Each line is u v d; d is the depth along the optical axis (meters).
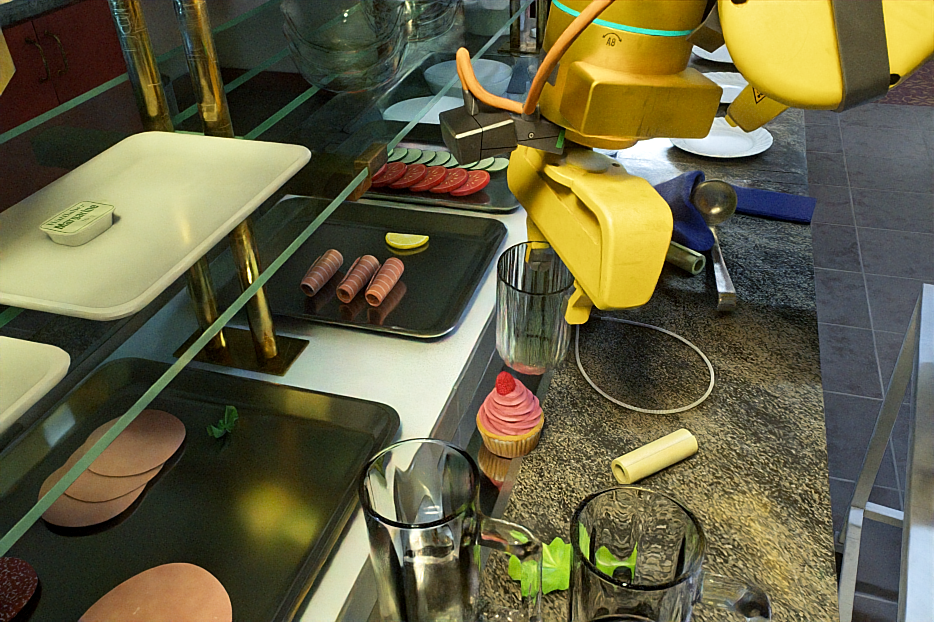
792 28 0.364
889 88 0.372
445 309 0.900
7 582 0.611
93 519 0.657
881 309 2.507
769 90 0.383
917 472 0.997
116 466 0.704
